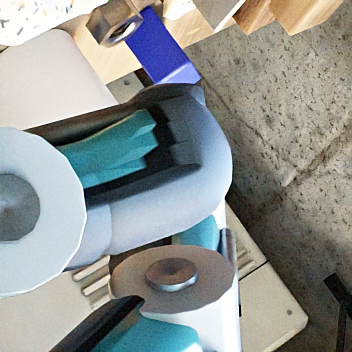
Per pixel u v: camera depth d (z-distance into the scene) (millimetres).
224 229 83
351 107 766
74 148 60
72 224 56
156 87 64
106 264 761
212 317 65
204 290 66
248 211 976
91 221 58
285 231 935
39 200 55
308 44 774
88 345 61
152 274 68
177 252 72
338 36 740
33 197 55
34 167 56
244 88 879
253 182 942
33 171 56
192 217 63
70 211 57
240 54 859
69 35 522
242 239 816
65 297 737
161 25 564
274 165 897
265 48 824
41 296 730
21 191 55
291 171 878
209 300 65
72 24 524
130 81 850
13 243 55
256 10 660
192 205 62
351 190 817
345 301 889
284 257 959
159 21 565
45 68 492
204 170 62
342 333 872
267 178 917
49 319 724
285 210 917
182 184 61
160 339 63
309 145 837
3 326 710
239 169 952
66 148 60
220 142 64
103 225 59
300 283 957
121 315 64
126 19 524
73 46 514
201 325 65
